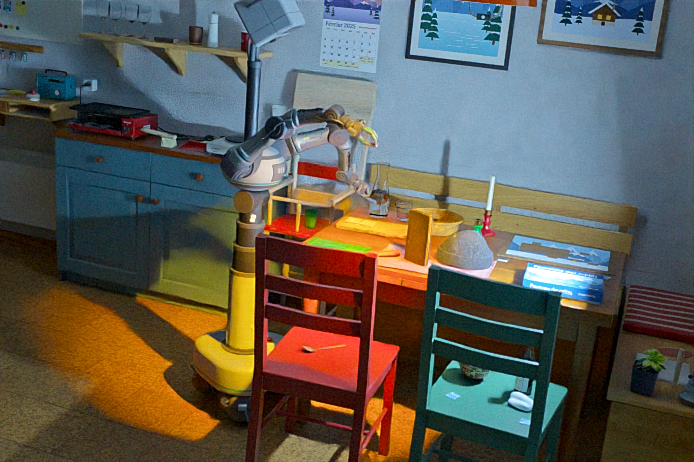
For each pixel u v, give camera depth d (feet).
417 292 10.769
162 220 14.879
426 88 14.088
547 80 13.396
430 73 14.005
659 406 9.852
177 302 15.361
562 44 13.133
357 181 12.265
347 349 10.644
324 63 14.580
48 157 16.670
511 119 13.734
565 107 13.401
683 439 9.841
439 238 12.061
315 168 14.620
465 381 10.071
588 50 13.080
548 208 13.704
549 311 8.390
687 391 10.081
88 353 13.305
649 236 13.432
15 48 16.644
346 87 14.339
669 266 13.436
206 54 15.308
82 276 15.959
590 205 13.465
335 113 9.900
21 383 12.224
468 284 8.655
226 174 10.683
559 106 13.429
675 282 13.463
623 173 13.339
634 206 13.270
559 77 13.323
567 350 12.967
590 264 11.457
